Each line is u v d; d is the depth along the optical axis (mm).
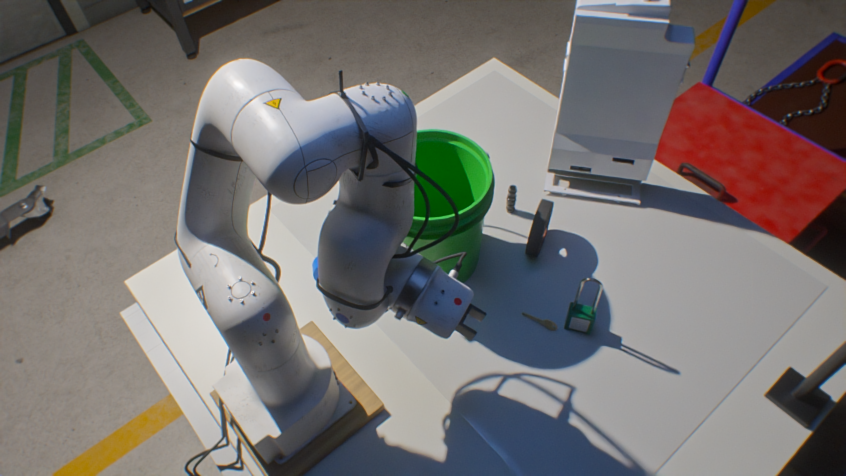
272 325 642
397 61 2606
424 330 935
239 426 843
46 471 1635
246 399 786
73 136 2425
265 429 761
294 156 515
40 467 1643
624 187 1085
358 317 702
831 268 1628
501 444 826
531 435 831
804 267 969
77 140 2409
